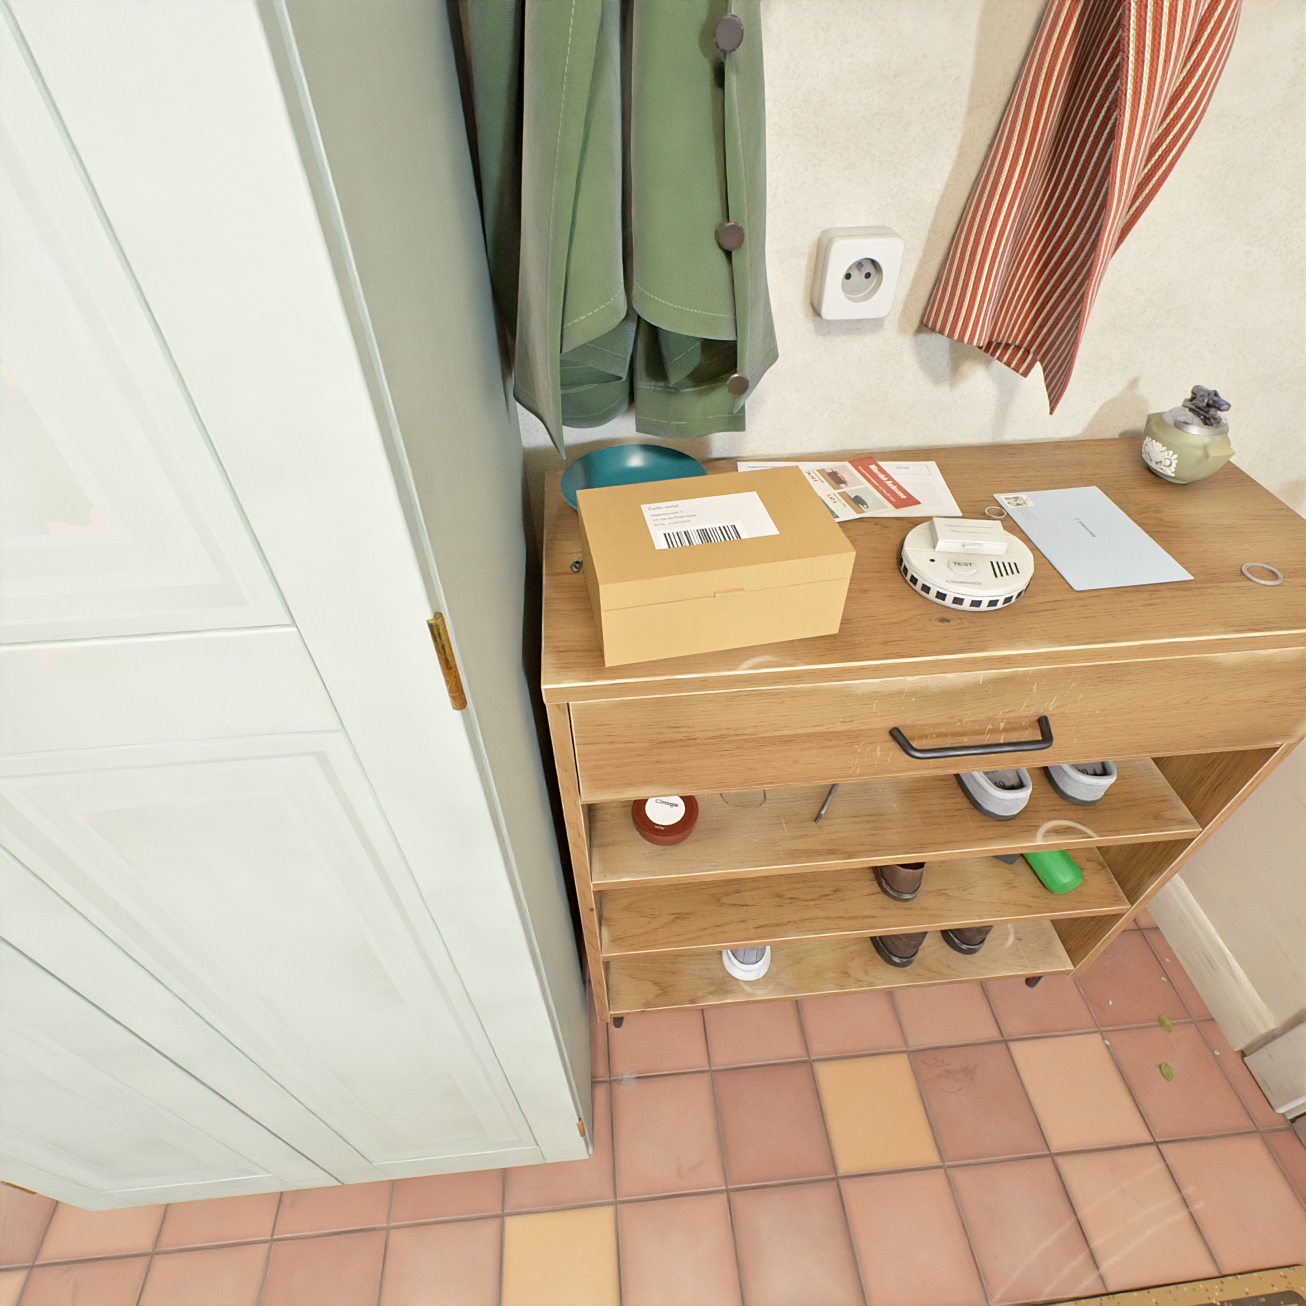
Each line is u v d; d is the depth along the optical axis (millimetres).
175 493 286
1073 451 847
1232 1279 988
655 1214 1052
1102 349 814
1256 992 1159
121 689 348
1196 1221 1037
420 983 611
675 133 467
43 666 334
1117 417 874
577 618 654
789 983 1150
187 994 575
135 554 303
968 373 820
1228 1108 1135
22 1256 1030
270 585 315
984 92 641
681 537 592
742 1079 1174
